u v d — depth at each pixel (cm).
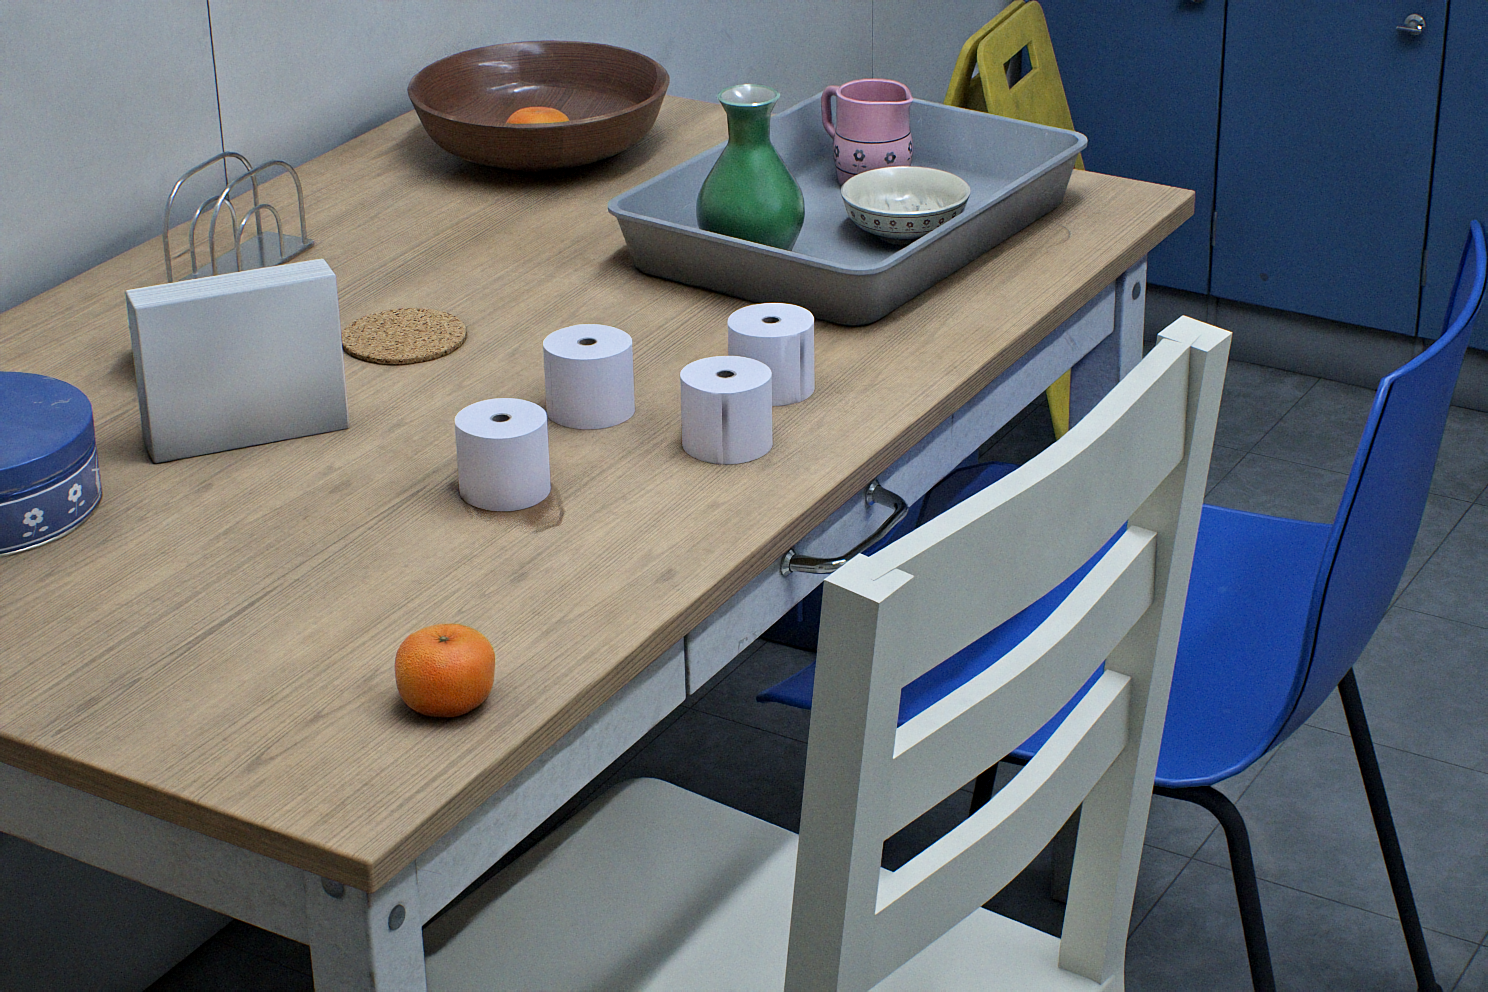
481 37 287.0
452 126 253.8
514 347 226.1
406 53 276.8
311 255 244.0
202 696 179.3
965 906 170.8
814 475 205.1
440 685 174.0
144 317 203.6
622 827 216.4
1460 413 382.3
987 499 155.8
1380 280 380.2
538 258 242.5
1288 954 276.1
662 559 194.2
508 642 184.6
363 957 171.1
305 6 261.9
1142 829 194.2
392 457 209.0
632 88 268.1
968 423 231.3
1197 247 392.5
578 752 188.3
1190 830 295.4
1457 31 360.9
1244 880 224.2
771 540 197.2
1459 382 382.5
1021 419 383.2
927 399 216.1
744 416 205.4
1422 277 376.8
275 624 187.3
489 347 226.2
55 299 236.6
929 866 167.3
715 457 206.8
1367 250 379.5
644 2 312.0
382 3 271.7
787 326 214.6
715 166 234.3
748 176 232.2
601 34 305.9
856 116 250.1
